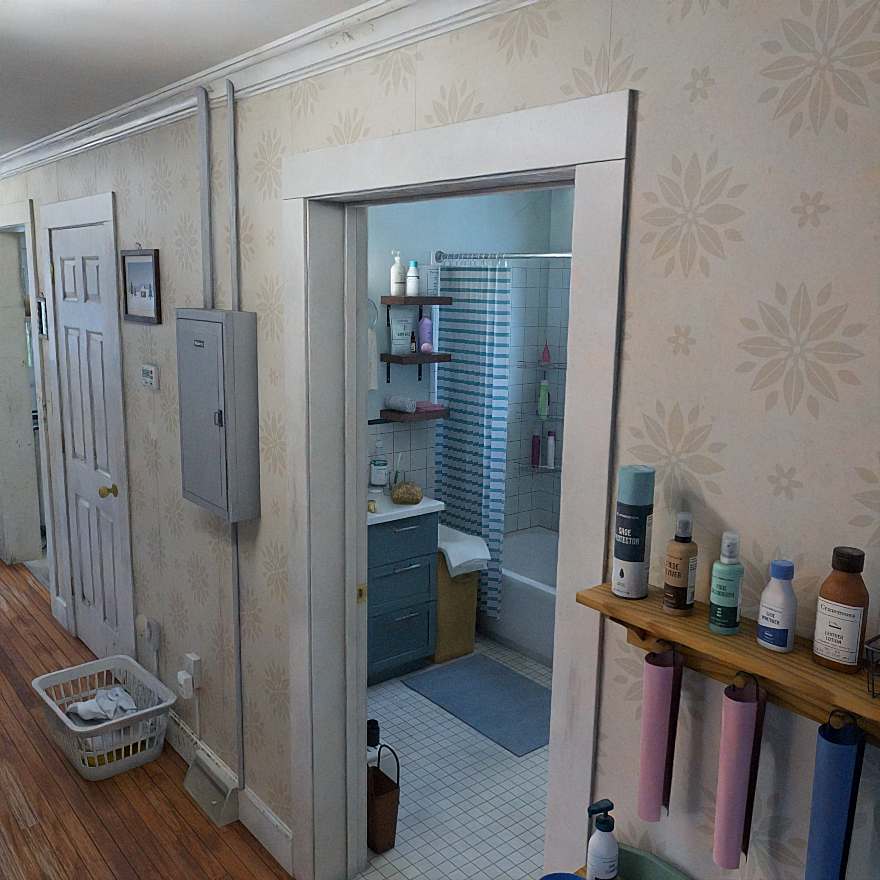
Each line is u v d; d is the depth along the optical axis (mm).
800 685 1117
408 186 1863
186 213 2781
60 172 3775
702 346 1334
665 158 1351
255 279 2458
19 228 4676
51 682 3430
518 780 3179
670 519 1415
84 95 2785
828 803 1150
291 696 2524
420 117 1809
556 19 1494
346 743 2543
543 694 3834
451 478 4386
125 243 3239
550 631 4042
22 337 5253
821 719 1226
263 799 2785
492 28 1617
